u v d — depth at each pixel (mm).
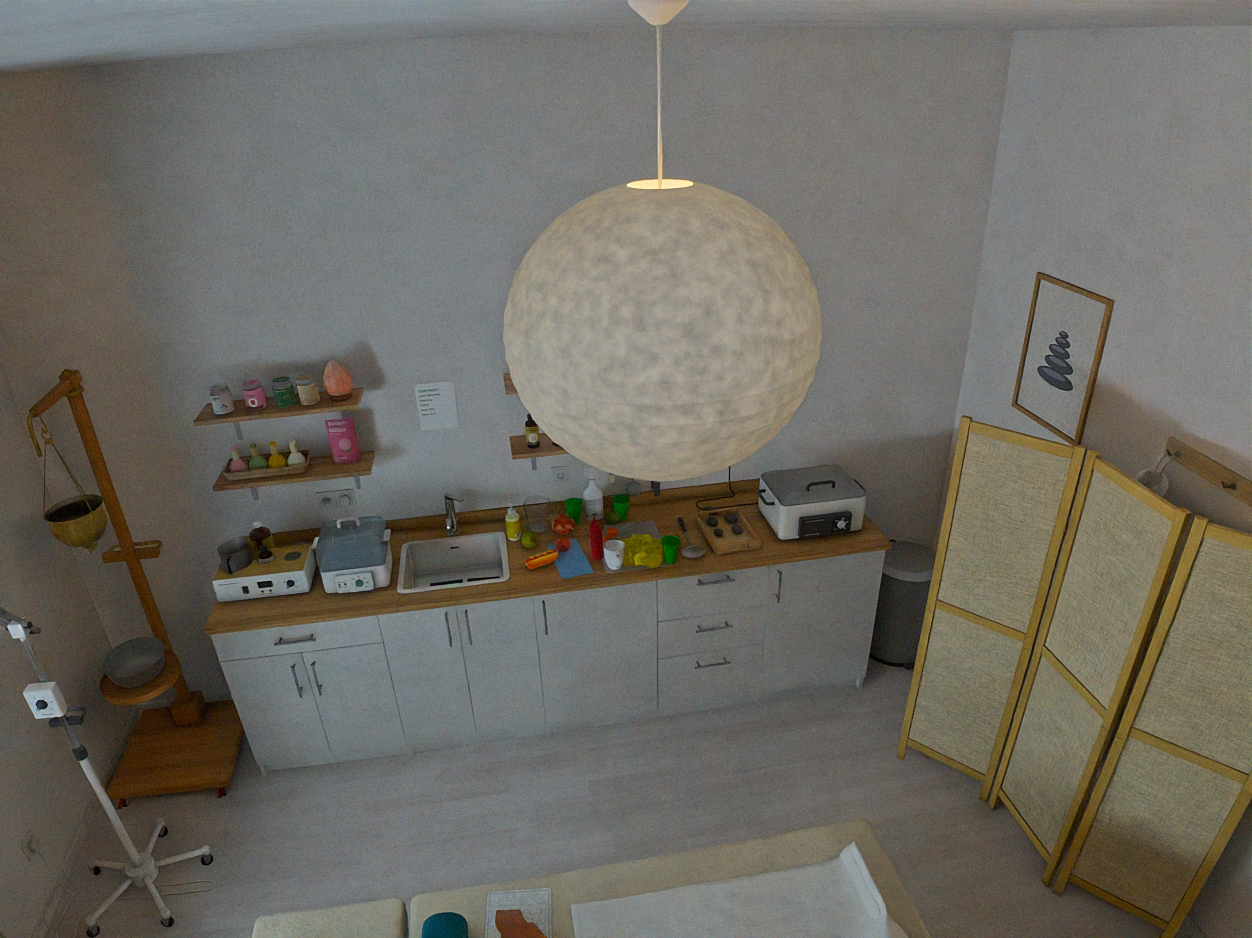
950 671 3198
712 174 3239
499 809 3367
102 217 2891
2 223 2826
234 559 3217
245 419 3146
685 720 3806
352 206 3049
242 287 3107
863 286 3580
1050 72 3001
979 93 3271
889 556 3977
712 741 3680
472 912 2291
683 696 3731
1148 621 2323
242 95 2801
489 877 3071
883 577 3915
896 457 4033
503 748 3678
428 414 3485
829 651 3769
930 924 2822
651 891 2342
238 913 2923
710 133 3164
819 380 3756
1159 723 2405
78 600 3469
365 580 3237
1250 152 2209
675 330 1125
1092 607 2578
